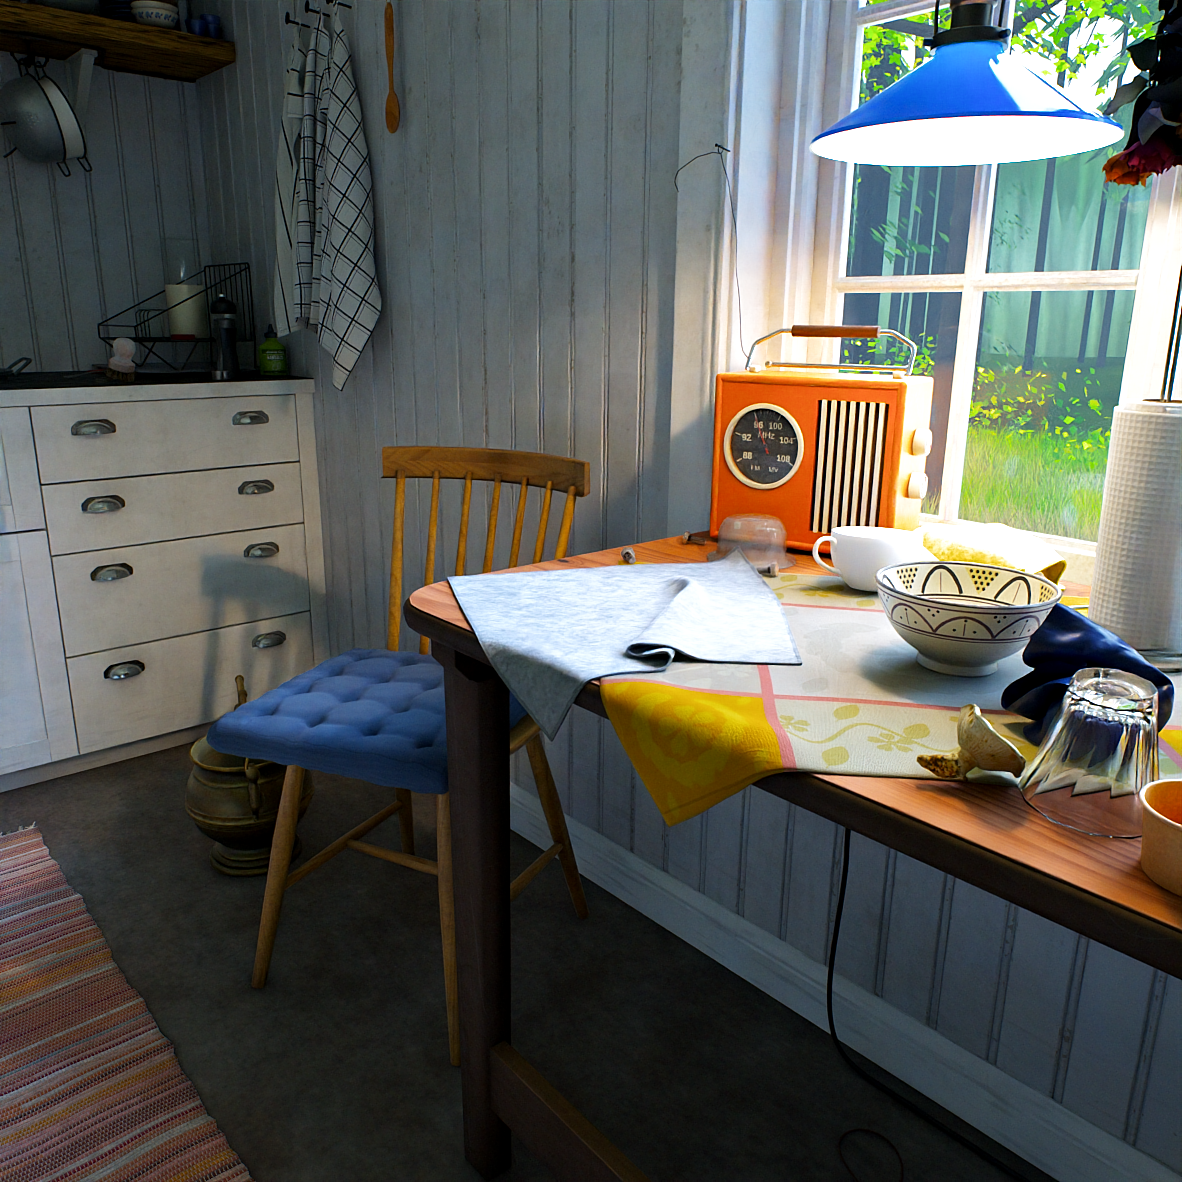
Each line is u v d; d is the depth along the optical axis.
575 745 1.916
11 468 2.094
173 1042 1.492
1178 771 0.702
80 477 2.185
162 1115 1.349
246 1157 1.290
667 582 1.165
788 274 1.464
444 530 2.142
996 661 0.893
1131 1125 1.197
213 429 2.355
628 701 0.819
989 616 0.822
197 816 1.882
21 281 2.547
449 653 1.052
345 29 2.097
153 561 2.328
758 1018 1.555
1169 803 0.594
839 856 1.468
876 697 0.834
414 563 2.264
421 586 2.263
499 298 1.856
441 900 1.433
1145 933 0.532
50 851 2.014
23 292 2.555
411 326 2.107
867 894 1.439
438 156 1.923
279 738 1.375
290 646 2.606
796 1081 1.428
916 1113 1.372
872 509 1.266
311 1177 1.261
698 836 1.694
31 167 2.508
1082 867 0.580
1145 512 0.902
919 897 1.371
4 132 2.459
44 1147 1.296
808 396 1.279
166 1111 1.356
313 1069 1.441
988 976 1.310
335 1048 1.483
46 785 2.293
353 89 2.057
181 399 2.294
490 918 1.152
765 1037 1.514
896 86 0.897
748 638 0.975
